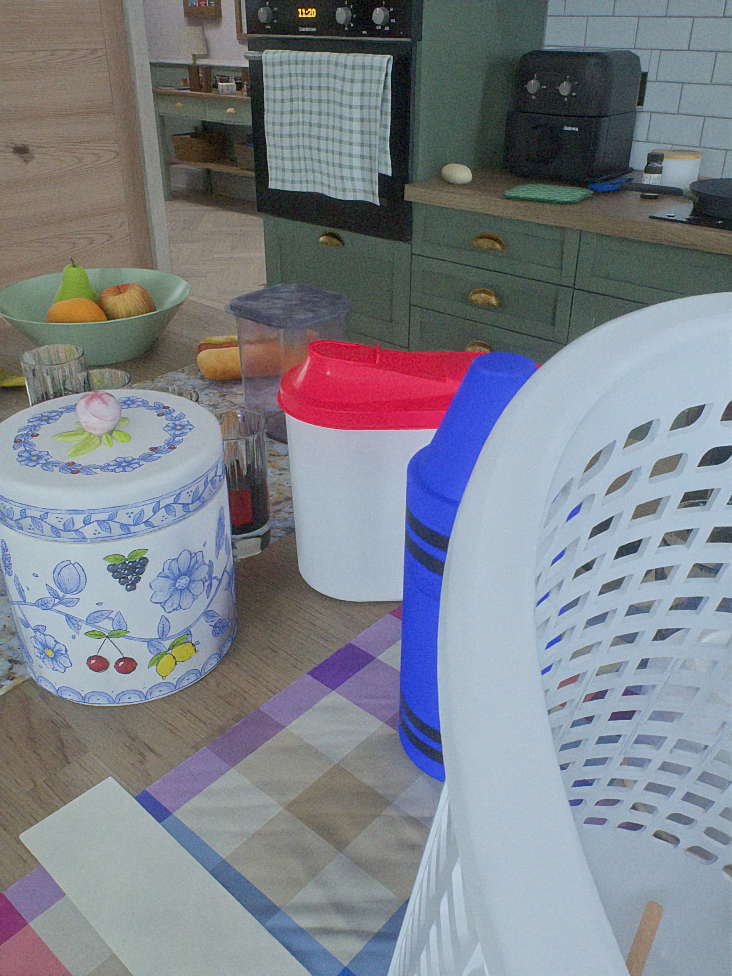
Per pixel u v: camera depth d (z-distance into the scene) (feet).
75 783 1.613
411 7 6.630
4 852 1.480
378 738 1.713
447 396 1.890
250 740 1.706
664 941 1.216
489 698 0.363
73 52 11.501
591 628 0.903
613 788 1.158
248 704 1.799
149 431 1.747
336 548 2.020
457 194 6.928
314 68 7.209
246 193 21.894
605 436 0.645
